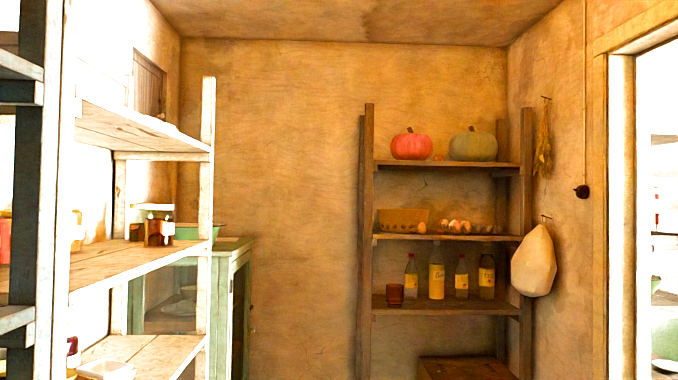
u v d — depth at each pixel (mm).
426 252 2424
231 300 1806
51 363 686
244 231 2386
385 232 2186
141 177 1904
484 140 2165
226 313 1739
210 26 2242
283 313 2383
